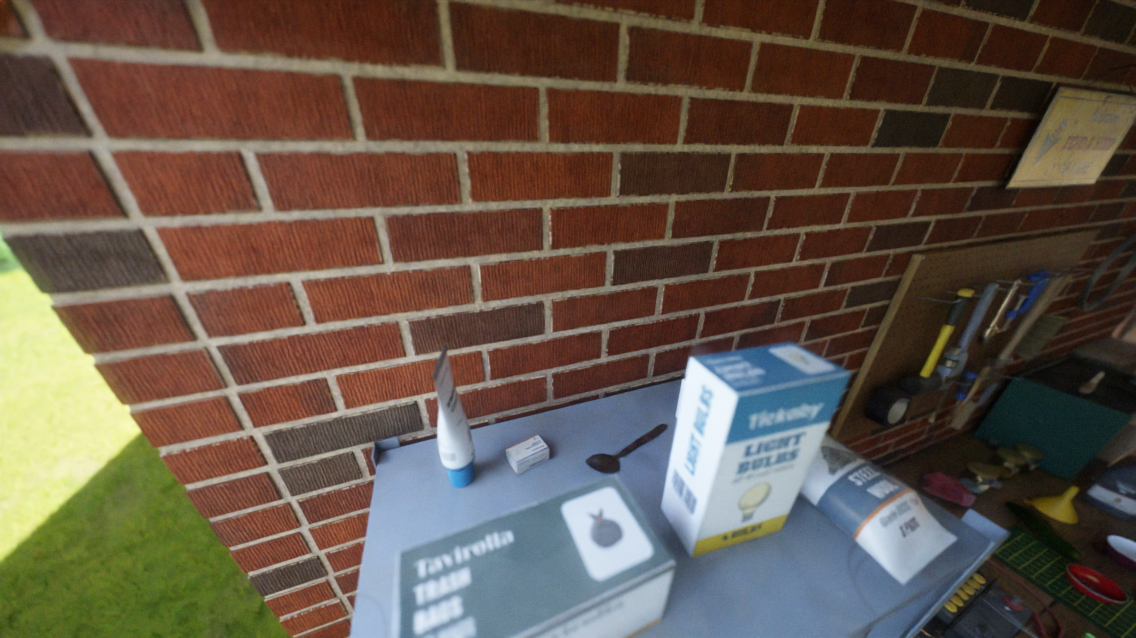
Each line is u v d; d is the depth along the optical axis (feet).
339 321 1.452
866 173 2.141
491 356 1.765
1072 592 3.169
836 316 2.674
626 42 1.380
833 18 1.633
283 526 1.764
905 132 2.105
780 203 2.003
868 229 2.368
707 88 1.571
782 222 2.071
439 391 1.261
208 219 1.171
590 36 1.324
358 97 1.164
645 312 1.995
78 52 0.935
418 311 1.549
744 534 1.289
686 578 1.200
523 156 1.420
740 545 1.303
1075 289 4.174
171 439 1.410
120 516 7.807
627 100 1.468
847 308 2.700
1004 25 2.028
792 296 2.404
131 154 1.040
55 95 0.945
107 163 1.038
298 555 1.873
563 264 1.687
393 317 1.522
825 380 1.003
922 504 1.329
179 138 1.062
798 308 2.467
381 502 1.489
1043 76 2.345
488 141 1.356
